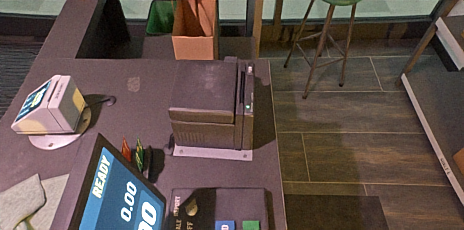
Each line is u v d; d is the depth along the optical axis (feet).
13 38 7.712
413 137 6.083
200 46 3.294
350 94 6.703
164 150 2.416
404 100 6.603
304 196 5.385
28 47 7.538
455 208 5.319
